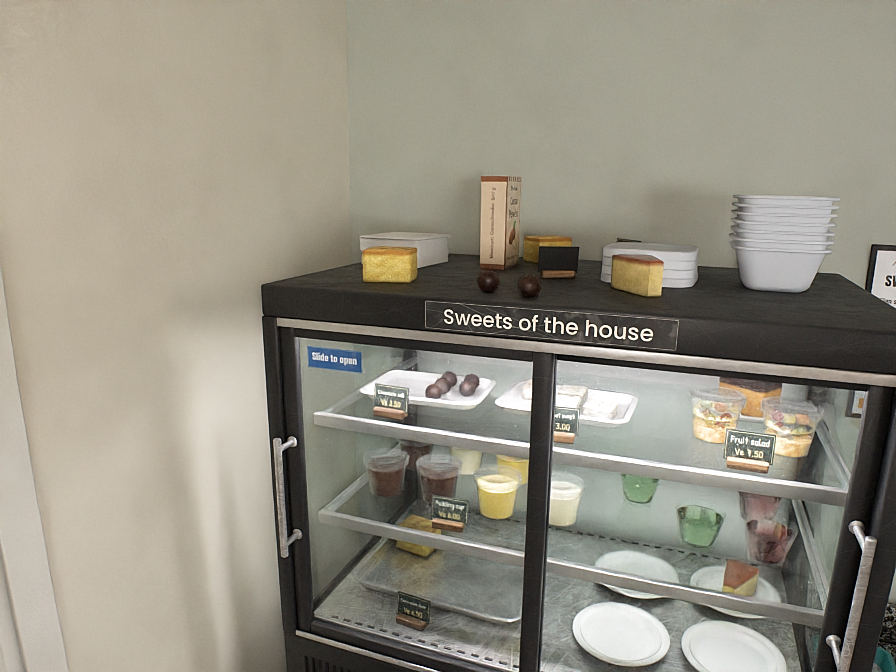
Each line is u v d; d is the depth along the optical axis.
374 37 1.330
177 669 1.038
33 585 0.765
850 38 1.032
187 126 0.956
